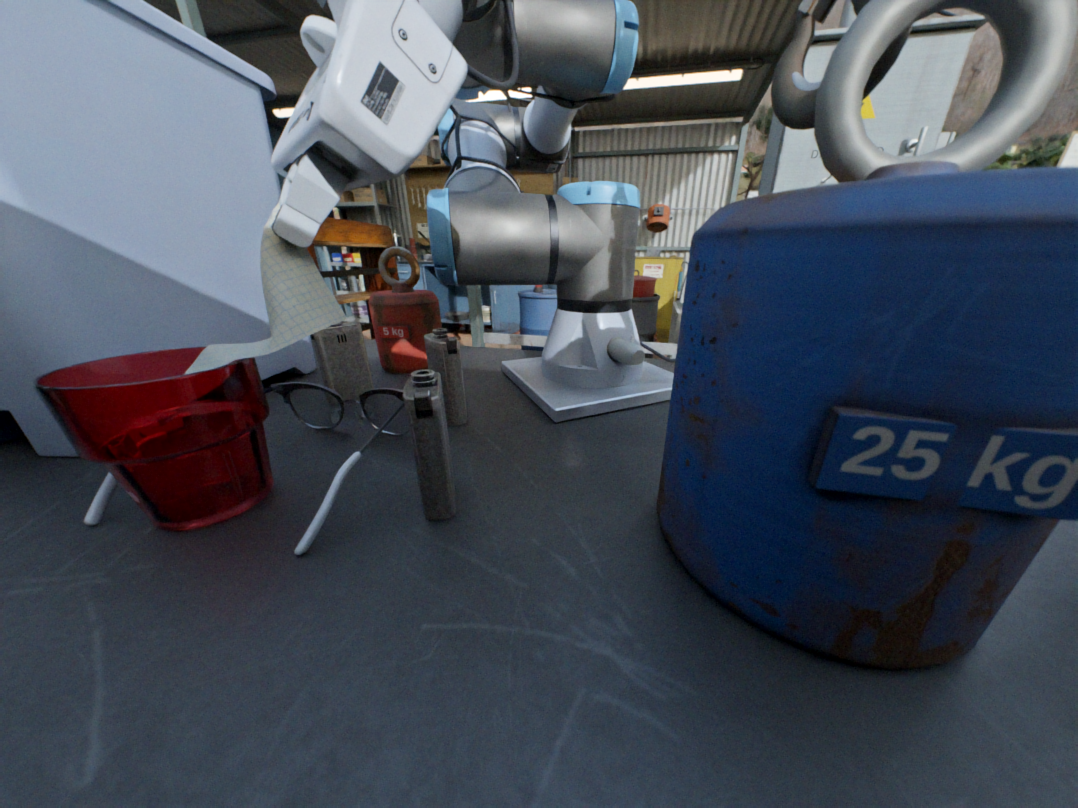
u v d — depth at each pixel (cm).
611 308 38.7
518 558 19.3
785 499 13.2
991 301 9.0
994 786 11.1
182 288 32.1
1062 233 8.2
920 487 11.0
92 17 25.4
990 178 8.8
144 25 28.4
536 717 12.7
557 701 13.1
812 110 16.7
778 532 13.7
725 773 11.3
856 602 13.1
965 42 89.8
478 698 13.2
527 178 408.0
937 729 12.5
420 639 15.2
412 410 19.1
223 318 36.0
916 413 10.4
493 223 33.0
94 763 11.4
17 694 13.1
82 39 24.9
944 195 9.1
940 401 10.1
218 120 34.6
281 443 30.7
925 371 9.9
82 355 25.8
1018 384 9.5
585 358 40.0
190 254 32.6
